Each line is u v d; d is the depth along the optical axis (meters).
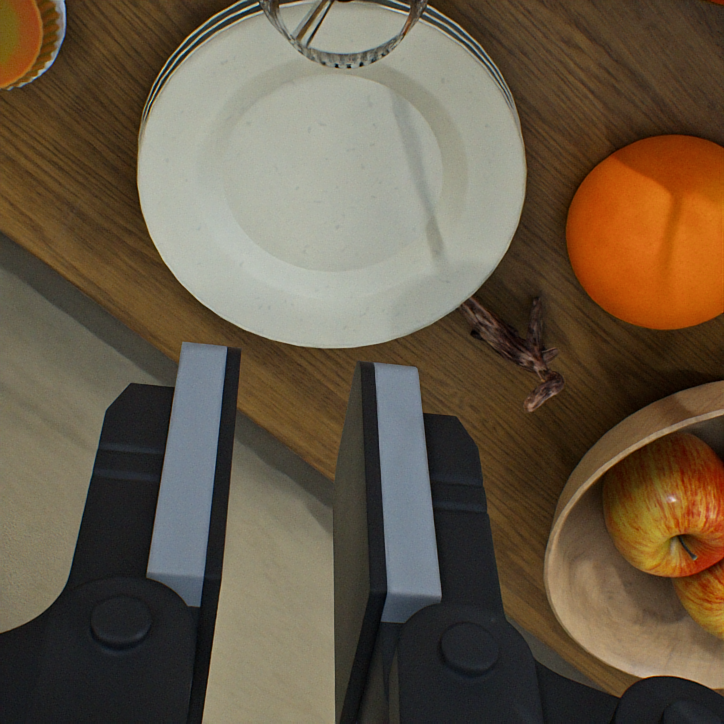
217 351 0.138
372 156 0.616
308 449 0.754
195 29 0.592
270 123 0.604
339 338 0.664
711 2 0.489
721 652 0.791
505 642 0.110
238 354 0.138
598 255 0.618
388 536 0.119
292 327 0.660
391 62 0.579
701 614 0.740
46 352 0.698
